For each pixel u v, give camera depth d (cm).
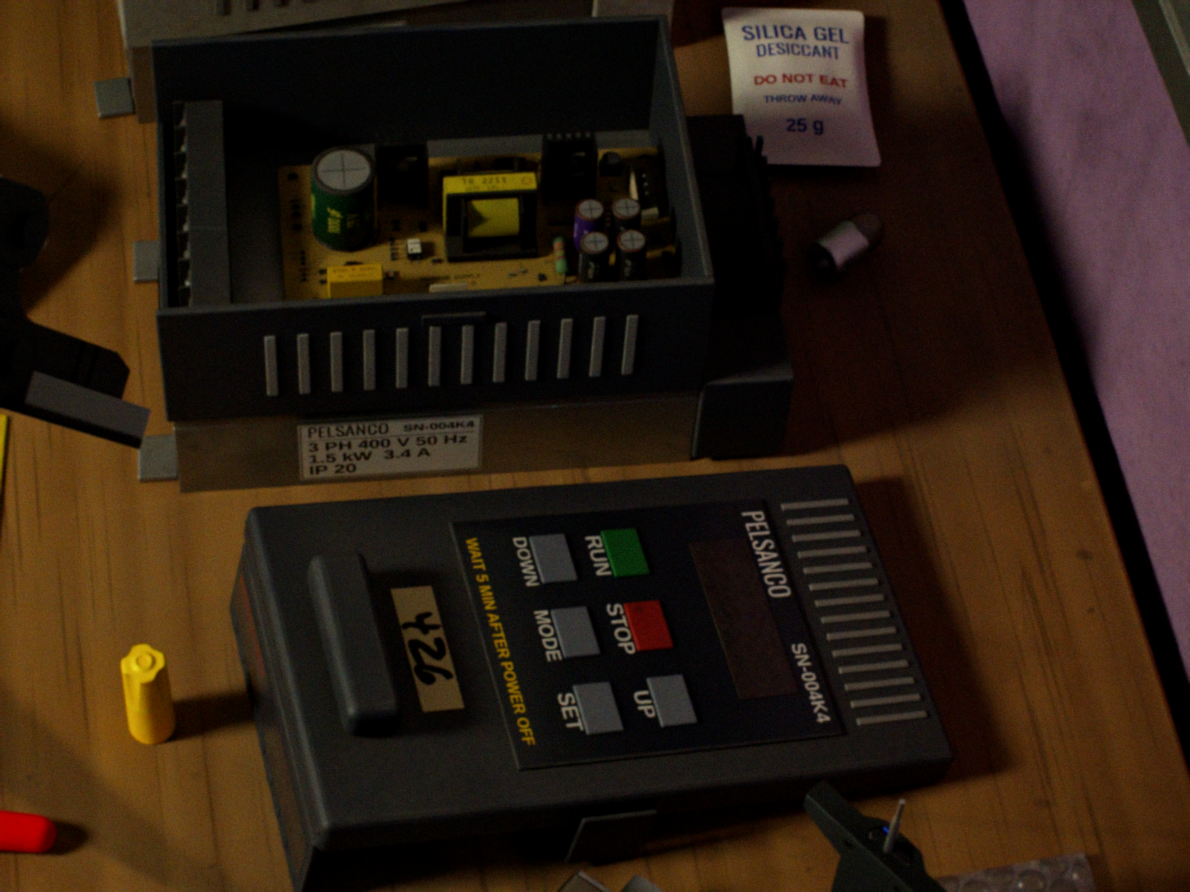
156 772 90.2
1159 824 91.0
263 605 88.9
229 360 90.8
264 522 89.9
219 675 92.4
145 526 95.7
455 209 95.1
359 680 85.4
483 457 96.9
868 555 94.6
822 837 90.1
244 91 97.6
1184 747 96.3
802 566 93.7
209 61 96.2
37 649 92.6
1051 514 98.0
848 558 94.3
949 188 106.4
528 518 92.2
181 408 92.5
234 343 90.1
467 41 96.9
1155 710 93.5
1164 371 94.8
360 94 98.4
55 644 92.7
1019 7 106.3
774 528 94.4
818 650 91.7
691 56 109.7
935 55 110.5
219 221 94.0
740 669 90.3
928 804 91.0
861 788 90.2
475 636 89.1
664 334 92.3
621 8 107.1
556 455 97.3
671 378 94.2
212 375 91.3
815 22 110.0
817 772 88.9
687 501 94.3
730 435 97.1
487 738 86.8
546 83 99.1
